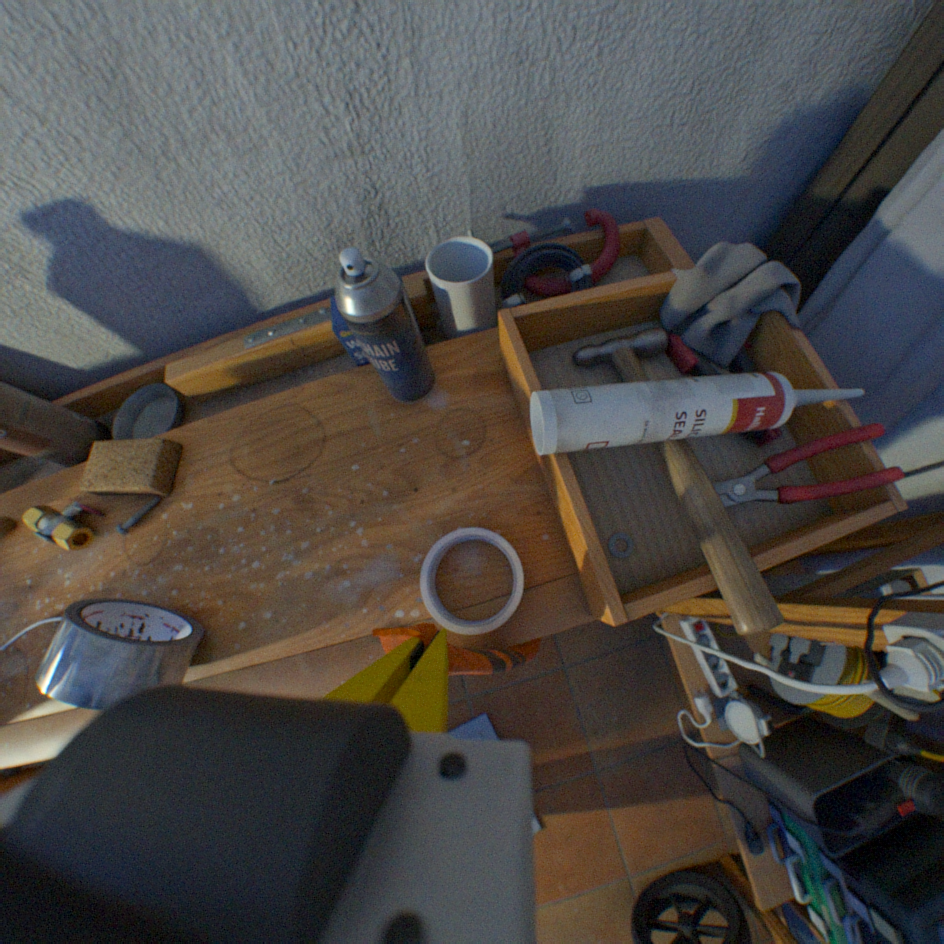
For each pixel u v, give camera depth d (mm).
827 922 545
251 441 383
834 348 441
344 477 364
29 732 296
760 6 268
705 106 354
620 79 313
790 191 493
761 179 465
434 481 358
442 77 280
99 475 349
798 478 331
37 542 360
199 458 380
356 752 51
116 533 358
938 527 516
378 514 350
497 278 476
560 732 1006
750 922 812
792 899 737
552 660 1069
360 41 243
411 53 259
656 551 319
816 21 282
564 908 858
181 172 284
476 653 236
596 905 856
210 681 308
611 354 360
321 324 409
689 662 856
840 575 497
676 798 930
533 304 331
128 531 353
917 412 581
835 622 364
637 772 959
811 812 532
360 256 231
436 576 330
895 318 365
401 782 65
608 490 338
